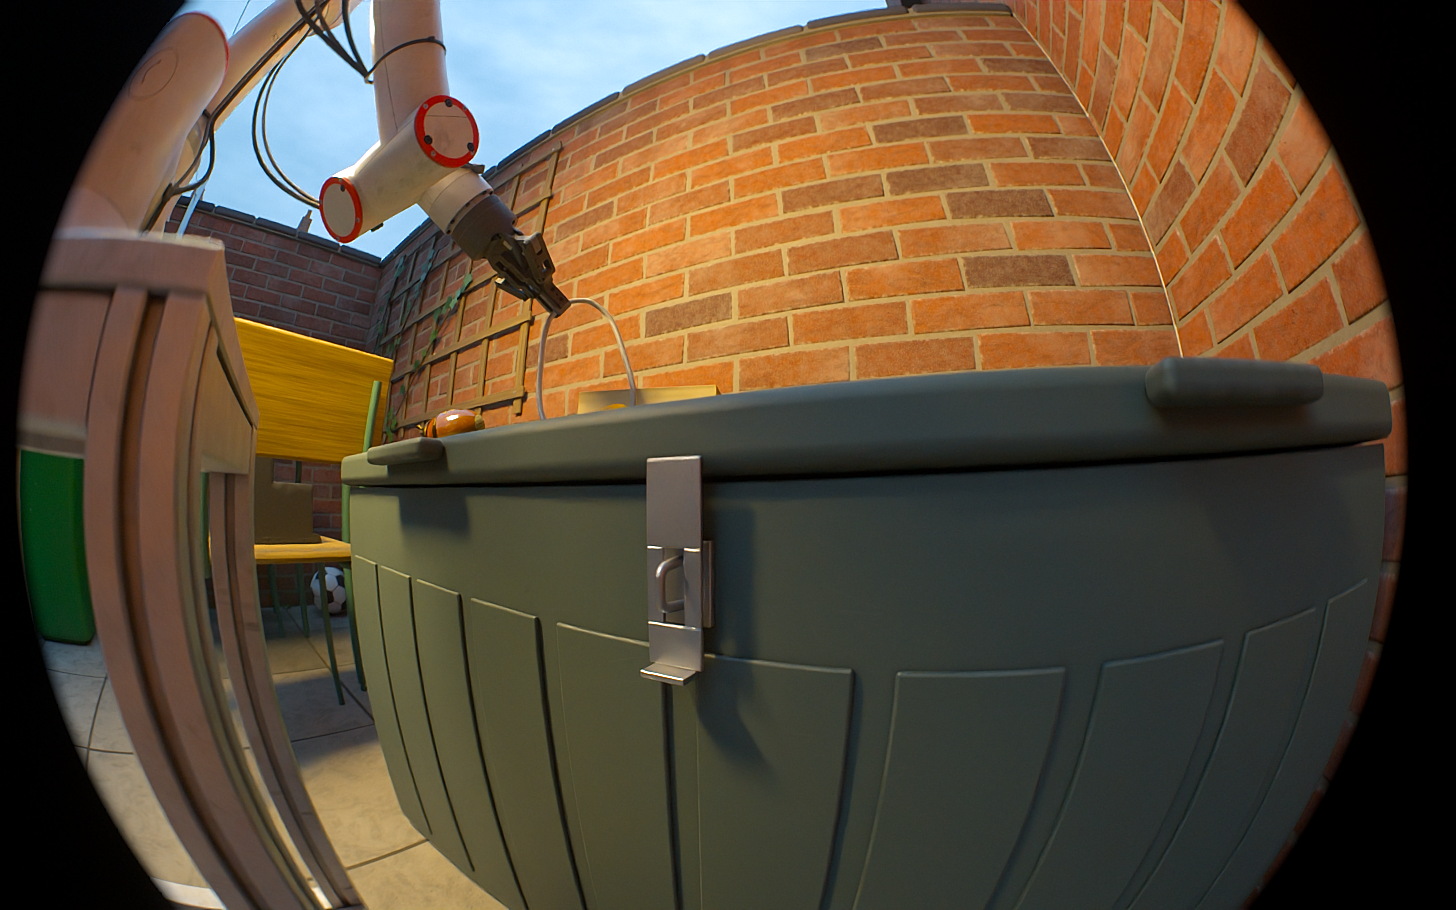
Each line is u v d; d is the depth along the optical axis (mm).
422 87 235
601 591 261
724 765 212
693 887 215
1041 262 597
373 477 418
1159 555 127
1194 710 97
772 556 215
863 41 757
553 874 272
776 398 209
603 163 1099
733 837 204
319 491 1611
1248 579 93
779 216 839
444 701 342
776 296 828
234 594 185
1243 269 223
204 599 66
